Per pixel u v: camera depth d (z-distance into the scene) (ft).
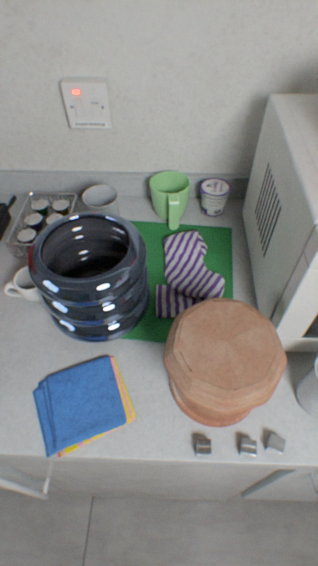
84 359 1.807
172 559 3.550
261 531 3.696
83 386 1.675
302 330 1.593
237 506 3.839
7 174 2.548
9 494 3.918
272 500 3.874
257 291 1.972
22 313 1.992
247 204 2.305
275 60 1.934
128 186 2.598
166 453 1.520
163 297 2.011
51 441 1.536
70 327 1.743
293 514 3.791
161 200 2.318
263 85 2.043
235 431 1.577
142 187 2.601
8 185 2.629
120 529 3.710
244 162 2.464
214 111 2.177
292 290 1.394
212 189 2.373
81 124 2.175
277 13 1.762
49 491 3.936
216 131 2.283
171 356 1.332
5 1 1.760
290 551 3.588
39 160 2.508
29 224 2.319
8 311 2.001
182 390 1.296
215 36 1.852
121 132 2.312
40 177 2.559
